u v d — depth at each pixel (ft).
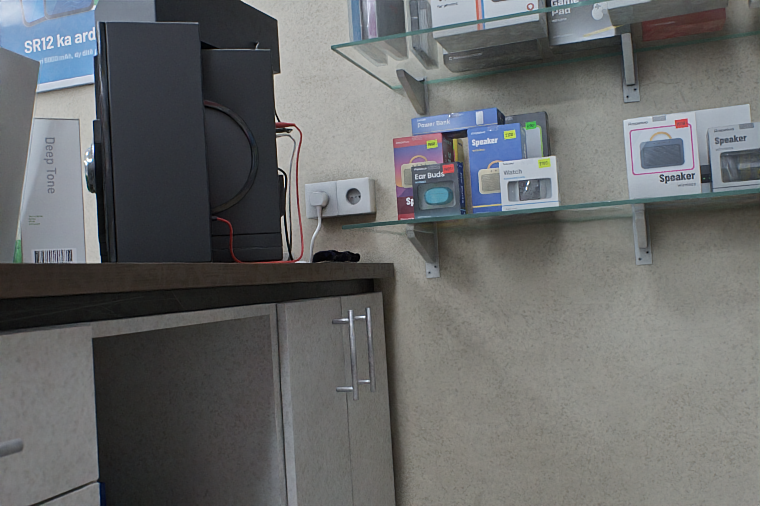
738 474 5.026
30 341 2.448
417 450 5.764
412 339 5.789
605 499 5.304
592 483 5.335
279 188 4.428
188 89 3.763
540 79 5.492
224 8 4.340
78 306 2.846
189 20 4.041
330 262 4.976
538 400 5.467
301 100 6.127
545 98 5.479
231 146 4.201
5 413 2.335
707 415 5.093
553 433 5.429
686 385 5.139
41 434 2.464
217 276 3.451
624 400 5.271
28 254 3.528
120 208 3.661
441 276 5.719
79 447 2.619
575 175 5.401
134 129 3.694
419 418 5.762
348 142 5.986
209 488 4.223
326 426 4.538
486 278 5.605
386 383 5.579
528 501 5.481
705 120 4.788
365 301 5.295
